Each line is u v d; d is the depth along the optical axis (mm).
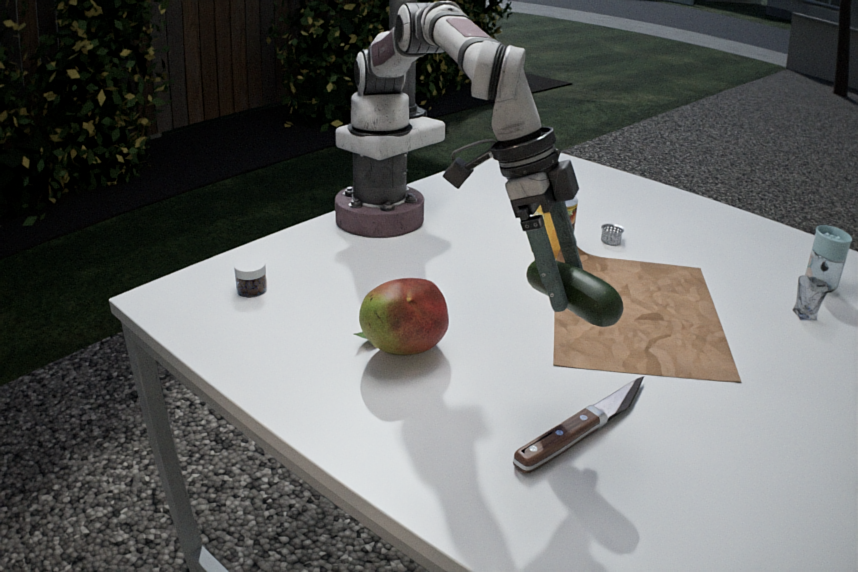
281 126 4852
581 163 1697
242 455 1923
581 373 914
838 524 642
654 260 1222
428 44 861
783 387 877
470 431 810
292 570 1565
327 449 777
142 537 1616
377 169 1251
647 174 4165
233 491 1793
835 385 876
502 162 711
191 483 1808
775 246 1299
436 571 686
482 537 664
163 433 1183
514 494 718
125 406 2087
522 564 631
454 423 823
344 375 904
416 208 1289
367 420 825
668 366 926
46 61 3818
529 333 1001
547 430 811
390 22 1253
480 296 1094
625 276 1161
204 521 1687
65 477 1778
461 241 1272
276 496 1787
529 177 689
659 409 844
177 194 3701
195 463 1881
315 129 4776
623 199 1487
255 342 967
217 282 1119
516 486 728
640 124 5258
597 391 879
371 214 1257
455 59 742
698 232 1343
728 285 1143
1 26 3483
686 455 765
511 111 683
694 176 4188
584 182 1573
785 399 853
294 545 1637
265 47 5104
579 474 743
